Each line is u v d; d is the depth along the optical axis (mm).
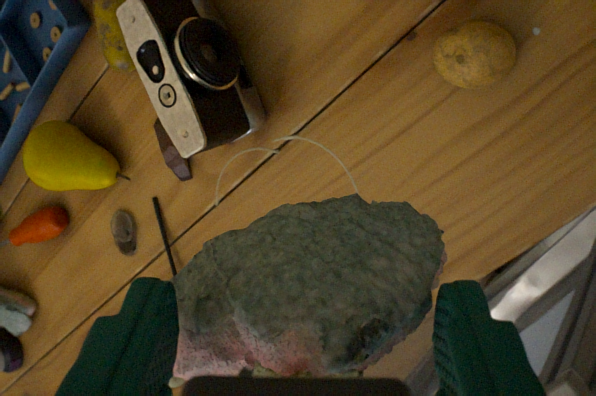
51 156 576
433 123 429
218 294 189
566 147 382
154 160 581
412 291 175
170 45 443
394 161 451
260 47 494
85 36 602
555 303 903
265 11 486
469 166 421
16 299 740
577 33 365
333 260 178
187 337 189
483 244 425
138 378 135
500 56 355
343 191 479
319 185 489
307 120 485
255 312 174
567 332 460
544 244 1003
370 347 159
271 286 176
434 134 430
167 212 585
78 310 701
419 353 1334
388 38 436
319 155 484
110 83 595
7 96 691
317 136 482
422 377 871
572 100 374
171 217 584
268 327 169
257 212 527
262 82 500
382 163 456
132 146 594
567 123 379
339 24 454
